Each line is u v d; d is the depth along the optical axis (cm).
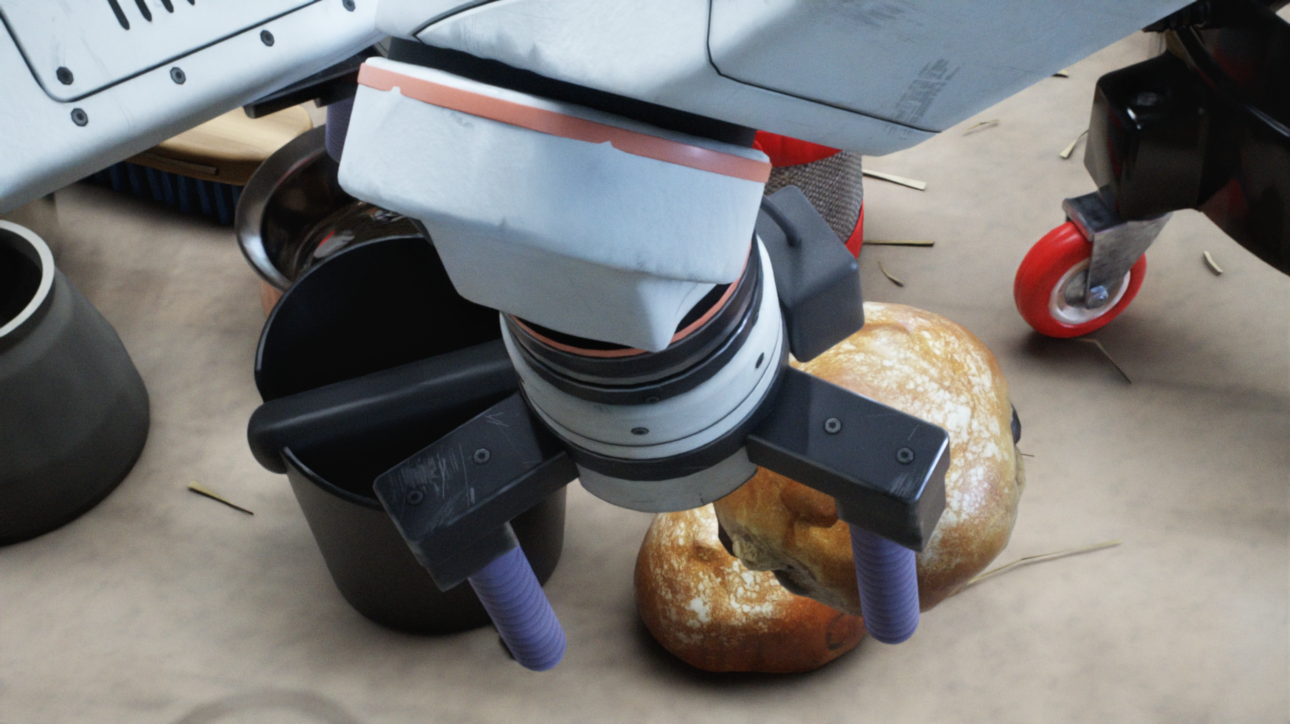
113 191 112.6
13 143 43.8
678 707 86.9
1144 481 94.5
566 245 41.6
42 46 44.9
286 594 92.1
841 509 56.9
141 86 46.8
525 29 41.1
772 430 54.6
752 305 51.5
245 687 88.6
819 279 55.0
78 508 95.6
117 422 96.5
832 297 55.6
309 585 92.4
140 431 98.3
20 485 93.3
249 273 107.4
